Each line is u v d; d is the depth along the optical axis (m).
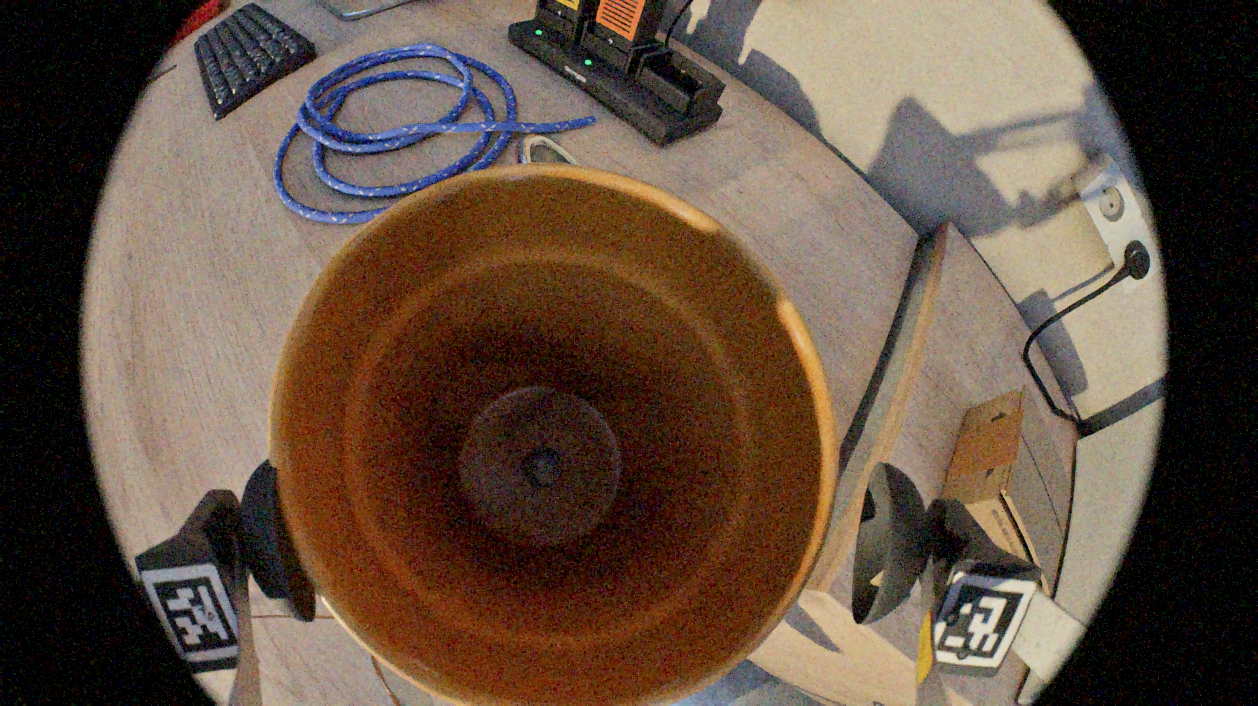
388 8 0.346
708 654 0.073
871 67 0.324
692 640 0.081
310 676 0.117
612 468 0.198
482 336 0.156
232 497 0.060
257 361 0.175
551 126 0.292
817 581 0.177
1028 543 0.142
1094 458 0.246
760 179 0.342
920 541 0.063
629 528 0.164
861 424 0.275
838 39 0.326
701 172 0.323
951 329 0.275
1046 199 0.256
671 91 0.304
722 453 0.135
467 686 0.057
